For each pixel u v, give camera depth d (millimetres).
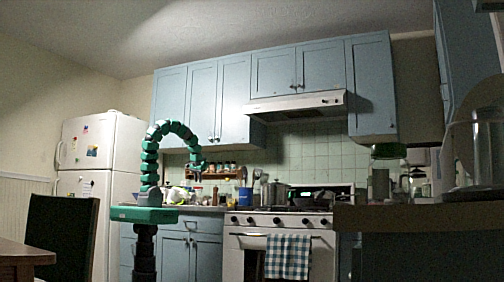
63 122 3246
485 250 424
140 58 3438
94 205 1291
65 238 1281
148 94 3833
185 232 2624
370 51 2544
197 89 3159
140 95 3884
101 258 2752
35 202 1412
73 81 3458
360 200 2688
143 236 2228
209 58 3152
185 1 2438
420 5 2329
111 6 2465
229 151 3275
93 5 2434
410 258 469
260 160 3128
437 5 1850
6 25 2584
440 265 449
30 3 2307
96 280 2744
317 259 2102
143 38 3007
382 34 2514
